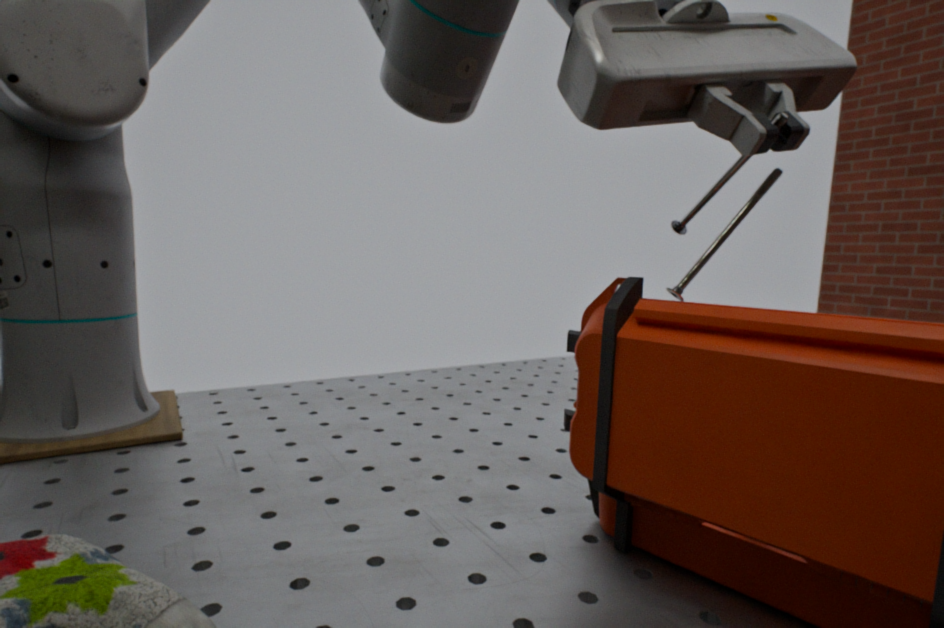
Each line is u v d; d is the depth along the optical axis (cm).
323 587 33.0
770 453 27.6
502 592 33.1
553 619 30.8
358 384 83.4
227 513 41.7
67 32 46.0
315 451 55.2
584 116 31.6
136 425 58.4
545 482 49.5
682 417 30.7
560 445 59.3
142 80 50.9
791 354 26.8
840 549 25.7
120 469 49.4
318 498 44.8
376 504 44.1
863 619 28.7
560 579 34.6
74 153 55.0
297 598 31.9
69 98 46.6
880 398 24.2
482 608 31.5
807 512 26.6
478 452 56.4
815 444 26.1
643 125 32.7
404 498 45.3
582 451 35.7
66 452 51.8
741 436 28.5
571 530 40.9
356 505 43.8
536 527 41.2
